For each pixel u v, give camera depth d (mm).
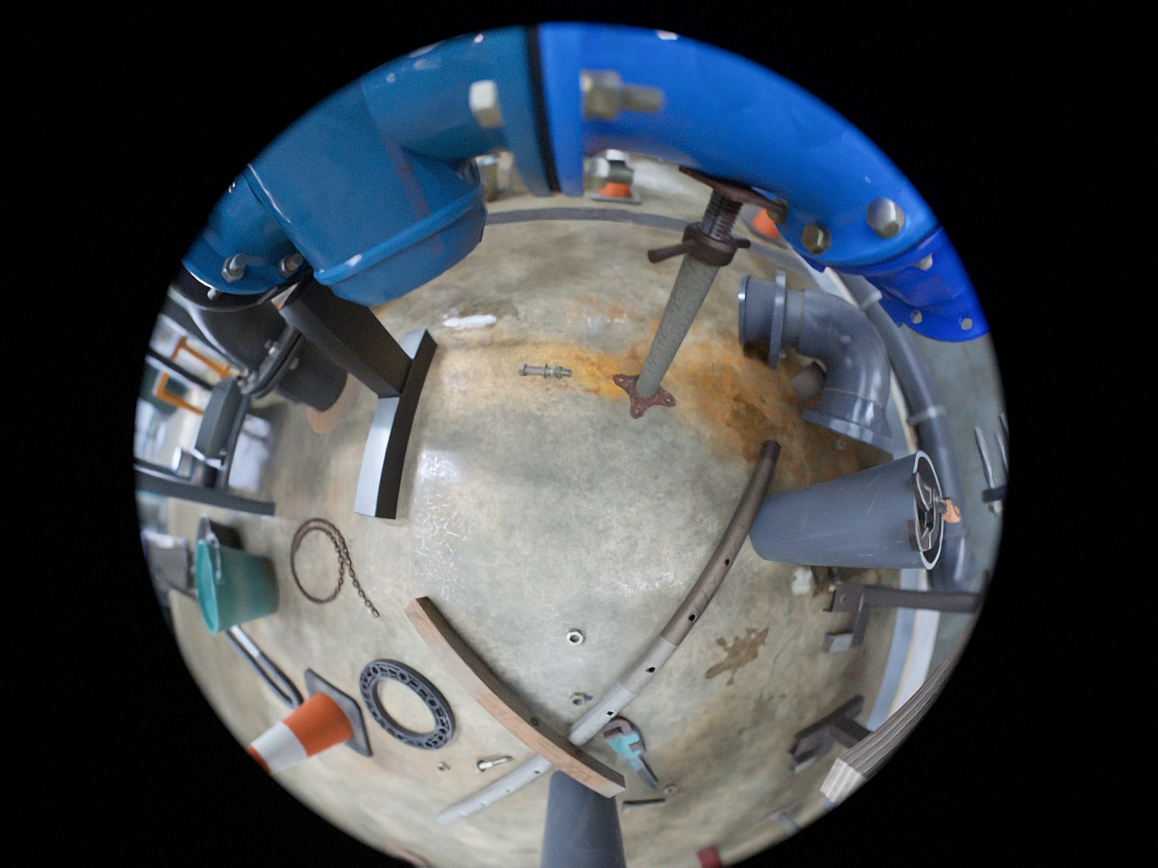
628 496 510
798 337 432
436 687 391
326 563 463
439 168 116
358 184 82
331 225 100
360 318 328
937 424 305
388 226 133
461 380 590
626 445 539
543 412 562
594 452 536
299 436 568
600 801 216
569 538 490
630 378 577
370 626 425
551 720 375
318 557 466
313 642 390
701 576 440
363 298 197
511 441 545
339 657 388
